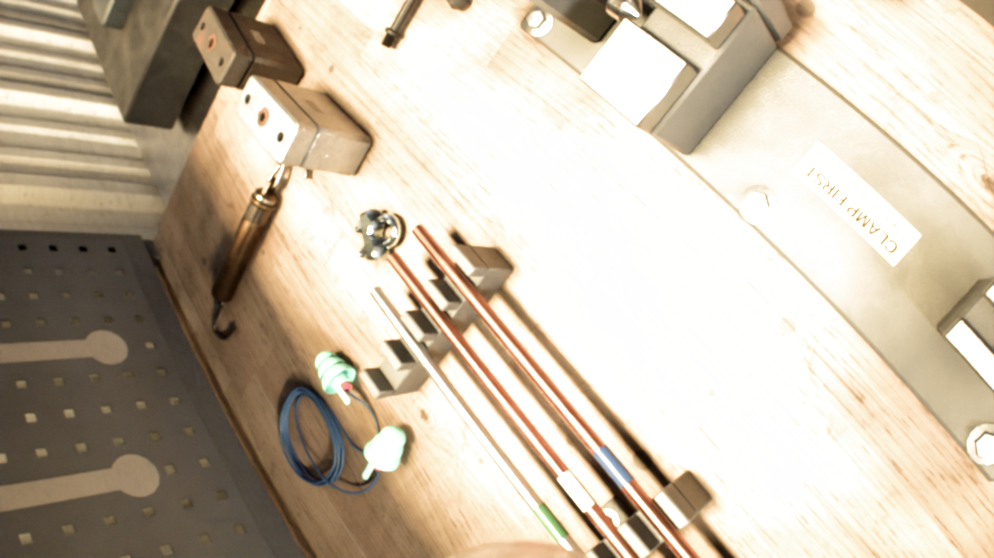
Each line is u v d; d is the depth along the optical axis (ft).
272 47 1.861
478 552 0.332
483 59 1.510
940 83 0.939
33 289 1.881
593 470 1.359
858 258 1.010
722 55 0.970
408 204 1.653
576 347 1.381
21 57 3.097
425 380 1.628
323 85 1.851
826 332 1.080
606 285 1.338
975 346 0.723
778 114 1.084
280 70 1.830
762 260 1.149
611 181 1.327
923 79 0.956
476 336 1.533
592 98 1.346
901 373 0.967
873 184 0.990
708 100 1.061
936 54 0.938
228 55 1.700
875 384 1.027
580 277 1.373
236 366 2.130
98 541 1.446
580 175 1.368
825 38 1.057
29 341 1.734
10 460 1.427
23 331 1.742
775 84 1.084
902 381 0.973
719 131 1.151
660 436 1.271
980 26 0.884
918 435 0.978
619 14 1.021
